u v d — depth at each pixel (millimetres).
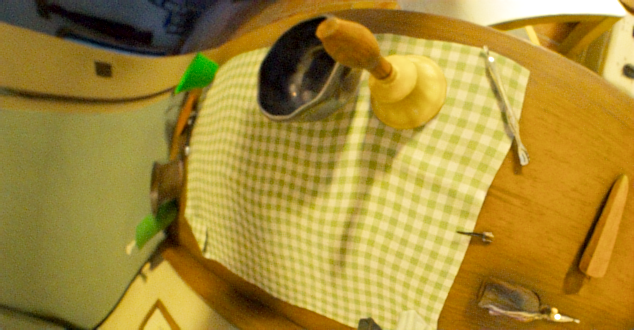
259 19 577
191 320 280
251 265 339
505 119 224
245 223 304
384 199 274
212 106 206
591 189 249
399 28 184
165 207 252
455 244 292
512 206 267
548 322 334
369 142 245
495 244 289
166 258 289
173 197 290
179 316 261
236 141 243
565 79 199
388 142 244
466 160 248
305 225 297
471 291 321
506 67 199
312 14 162
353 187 269
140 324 121
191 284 307
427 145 244
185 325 261
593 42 538
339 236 300
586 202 256
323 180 268
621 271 289
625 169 233
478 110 224
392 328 362
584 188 250
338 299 348
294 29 129
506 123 226
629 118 207
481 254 297
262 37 164
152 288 223
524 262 296
